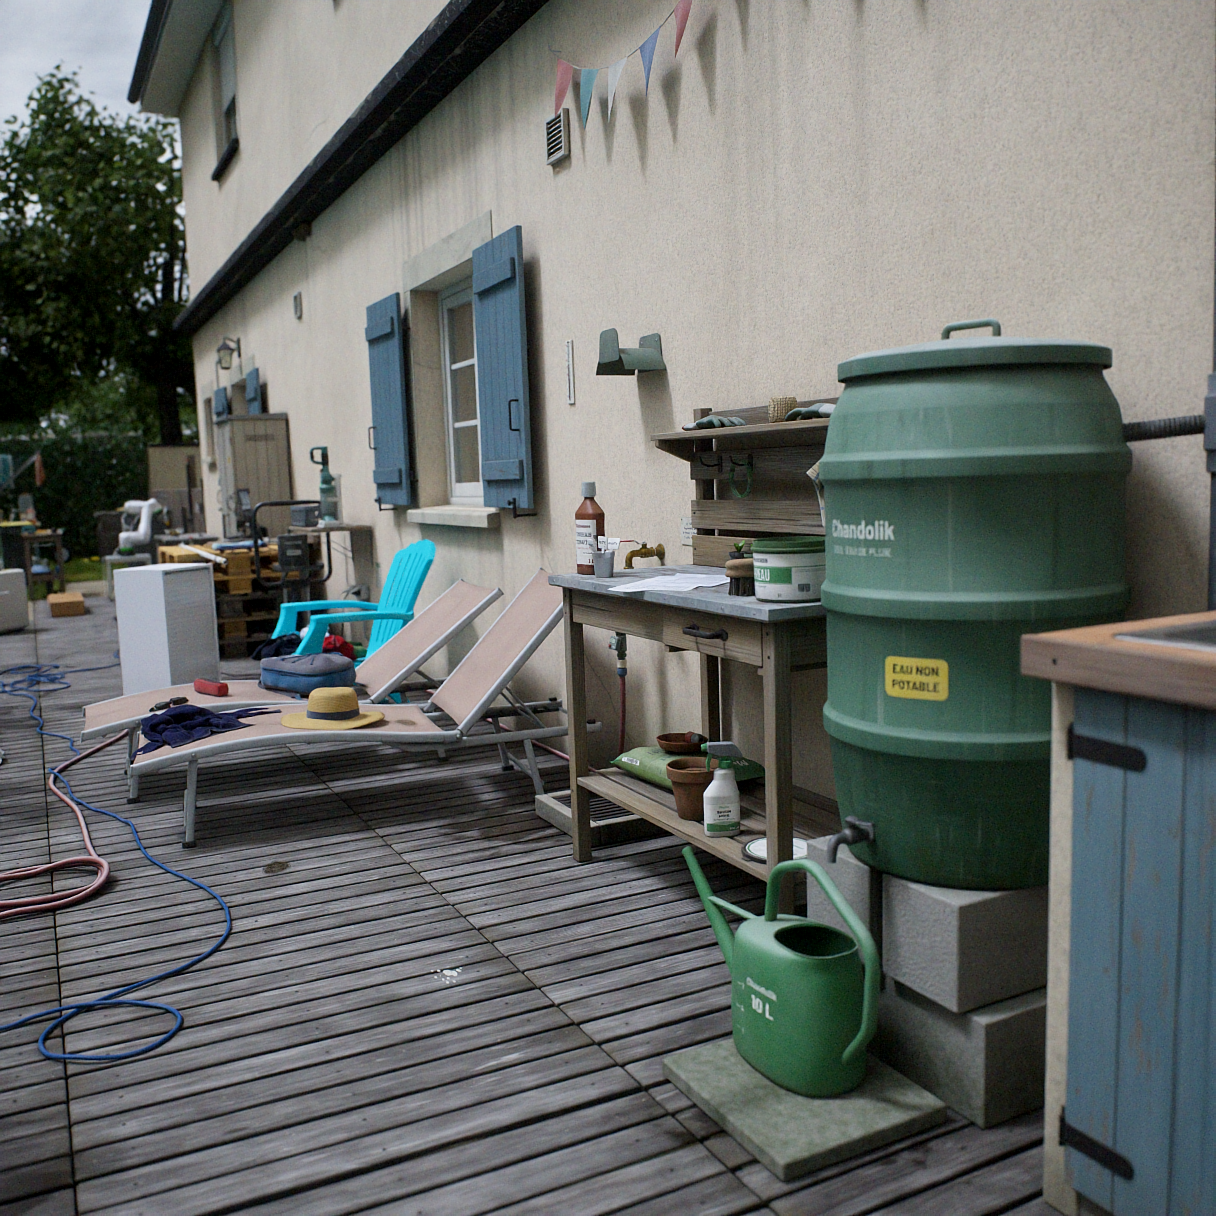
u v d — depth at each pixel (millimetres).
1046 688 1936
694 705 3803
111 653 8233
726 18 3305
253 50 9225
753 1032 2122
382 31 6176
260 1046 2377
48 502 19433
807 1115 1985
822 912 2299
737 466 3302
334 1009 2534
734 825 2807
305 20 7646
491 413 4999
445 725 5444
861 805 2122
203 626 6549
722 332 3467
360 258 6906
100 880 3315
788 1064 2049
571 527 4543
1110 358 2000
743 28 3235
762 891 3157
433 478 6252
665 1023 2425
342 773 4599
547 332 4592
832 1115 1981
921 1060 2109
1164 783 1498
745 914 2284
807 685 3233
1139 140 2140
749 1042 2140
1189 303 2079
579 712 3396
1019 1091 2008
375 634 5893
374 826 3879
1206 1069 1472
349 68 6798
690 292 3609
